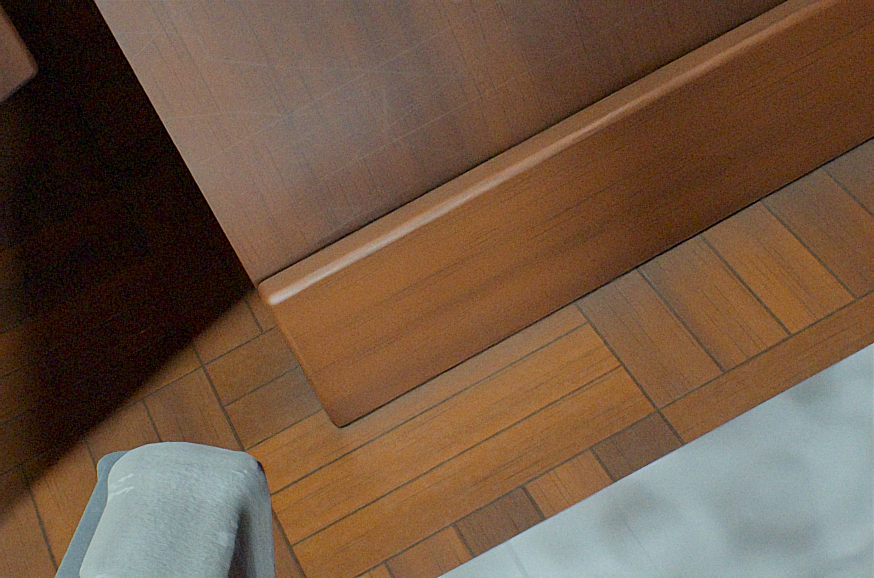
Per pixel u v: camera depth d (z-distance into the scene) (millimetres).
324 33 516
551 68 555
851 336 554
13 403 654
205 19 499
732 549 492
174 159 727
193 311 658
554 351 588
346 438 590
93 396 643
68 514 606
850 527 485
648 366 571
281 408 609
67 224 719
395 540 554
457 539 547
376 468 577
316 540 564
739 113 579
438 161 559
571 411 568
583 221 580
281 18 508
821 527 487
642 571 496
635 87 566
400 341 580
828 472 499
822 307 565
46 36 824
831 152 605
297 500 578
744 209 606
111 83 780
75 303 683
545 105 562
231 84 514
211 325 650
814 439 509
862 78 591
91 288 686
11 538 607
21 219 732
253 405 615
